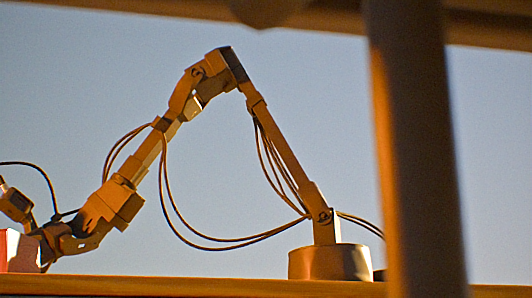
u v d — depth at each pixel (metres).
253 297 2.078
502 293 2.239
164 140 2.418
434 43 0.463
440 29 0.468
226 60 2.436
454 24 0.675
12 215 2.381
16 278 1.944
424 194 0.449
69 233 2.377
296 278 2.313
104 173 2.453
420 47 0.461
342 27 0.659
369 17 0.470
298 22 0.650
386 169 0.456
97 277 1.989
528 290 2.259
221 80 2.446
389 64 0.461
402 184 0.451
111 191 2.412
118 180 2.416
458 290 0.444
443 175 0.452
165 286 2.024
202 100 2.484
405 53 0.461
